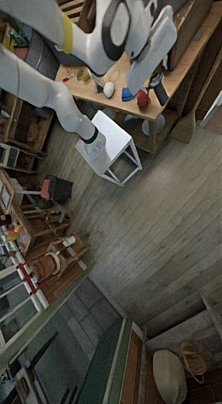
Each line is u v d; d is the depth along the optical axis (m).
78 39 0.292
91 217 1.754
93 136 0.631
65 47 0.290
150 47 0.319
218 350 0.866
